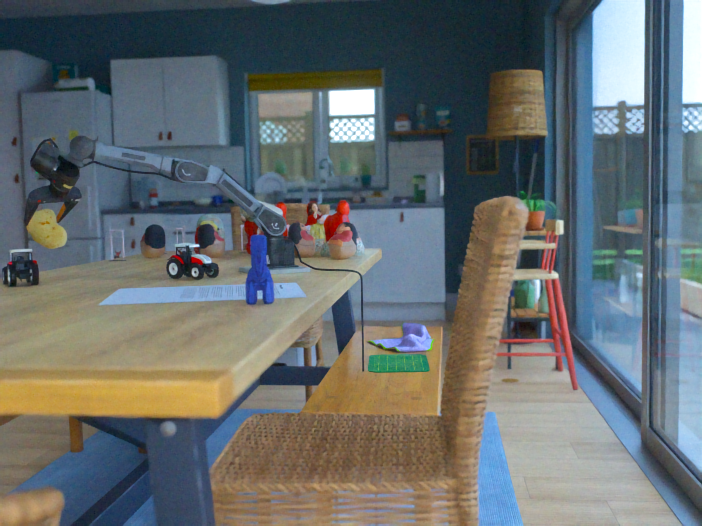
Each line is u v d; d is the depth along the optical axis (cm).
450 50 632.2
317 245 286.4
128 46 663.6
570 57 479.8
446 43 632.2
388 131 643.1
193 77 626.3
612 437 298.5
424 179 618.3
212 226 279.2
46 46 672.2
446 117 627.5
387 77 639.8
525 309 438.4
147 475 186.9
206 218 301.6
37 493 86.6
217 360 97.0
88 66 669.1
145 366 94.2
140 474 185.0
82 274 223.4
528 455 279.6
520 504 235.1
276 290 172.0
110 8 647.7
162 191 669.0
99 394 86.9
